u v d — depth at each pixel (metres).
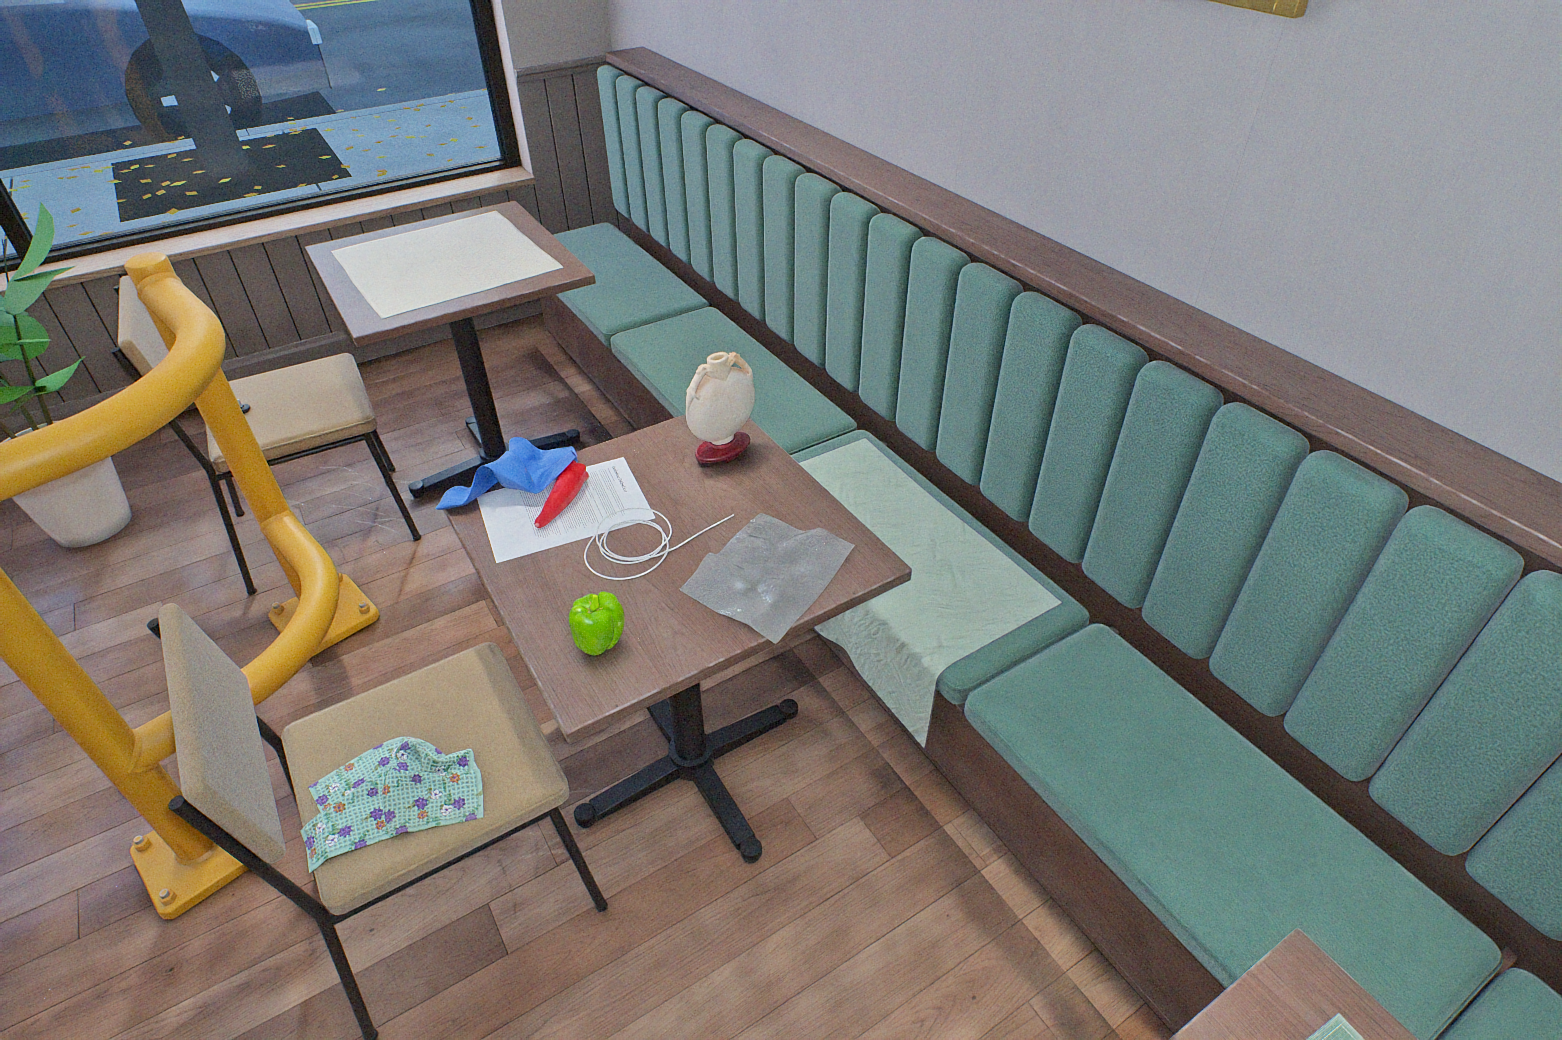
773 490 1.740
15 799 2.077
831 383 2.662
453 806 1.541
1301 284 1.487
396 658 2.399
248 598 2.575
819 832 2.003
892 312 2.156
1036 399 1.836
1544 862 1.273
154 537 2.781
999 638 1.827
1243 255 1.556
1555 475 1.269
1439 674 1.324
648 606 1.506
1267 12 1.354
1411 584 1.299
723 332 2.805
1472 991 1.310
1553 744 1.213
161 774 1.789
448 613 2.525
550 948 1.811
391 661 2.392
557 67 3.353
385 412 3.304
